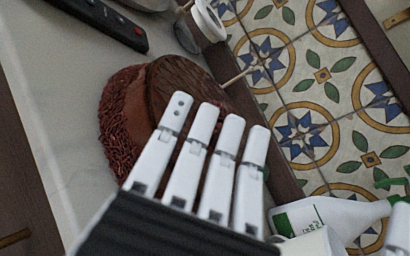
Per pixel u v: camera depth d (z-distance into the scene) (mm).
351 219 400
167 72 275
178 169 126
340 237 407
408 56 433
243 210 122
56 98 213
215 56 581
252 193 133
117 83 262
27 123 196
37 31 229
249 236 96
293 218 435
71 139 207
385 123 455
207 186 127
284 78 534
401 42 436
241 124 157
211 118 153
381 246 472
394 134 450
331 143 499
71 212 181
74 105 225
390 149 454
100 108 250
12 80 202
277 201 536
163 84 255
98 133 233
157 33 444
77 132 215
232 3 577
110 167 224
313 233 267
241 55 576
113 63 300
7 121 241
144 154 124
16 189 242
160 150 130
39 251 230
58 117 206
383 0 444
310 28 502
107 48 304
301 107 521
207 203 117
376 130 462
